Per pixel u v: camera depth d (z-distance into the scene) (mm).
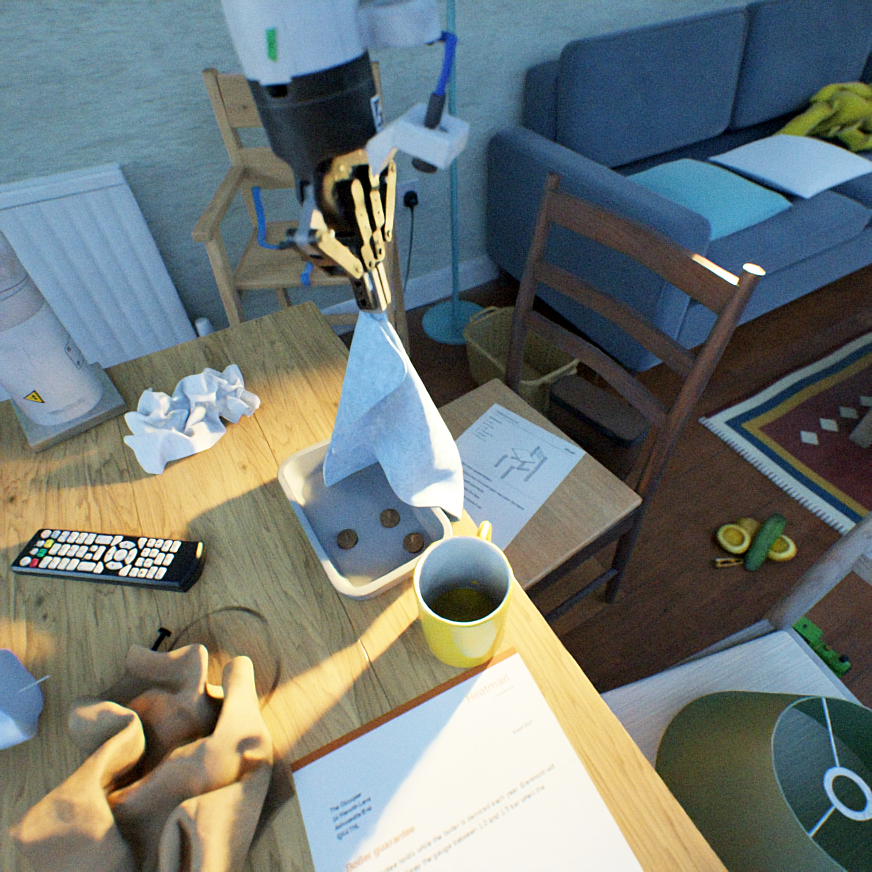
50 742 455
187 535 590
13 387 644
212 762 388
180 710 441
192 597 540
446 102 1729
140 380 771
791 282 1813
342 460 577
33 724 447
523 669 483
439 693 471
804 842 489
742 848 543
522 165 1733
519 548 884
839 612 1266
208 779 386
